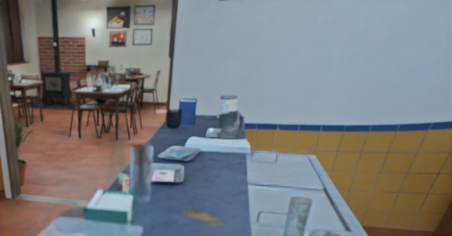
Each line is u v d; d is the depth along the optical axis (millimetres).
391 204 3254
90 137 6858
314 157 2271
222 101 2207
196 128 2062
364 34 2872
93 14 9488
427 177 3125
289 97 3123
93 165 5348
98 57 9852
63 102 9919
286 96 3126
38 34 10035
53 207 4014
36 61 10193
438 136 3011
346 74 2977
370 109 3028
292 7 2901
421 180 3140
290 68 3044
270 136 3271
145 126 7664
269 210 1518
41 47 10121
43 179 4819
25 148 6177
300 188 1865
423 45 2842
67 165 5352
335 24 2883
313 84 3049
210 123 2173
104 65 9696
